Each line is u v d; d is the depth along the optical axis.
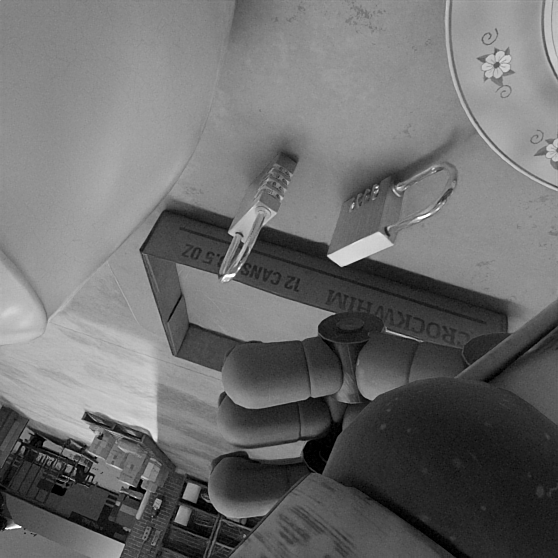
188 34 0.162
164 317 0.508
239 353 0.093
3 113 0.113
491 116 0.228
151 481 7.840
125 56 0.138
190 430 5.118
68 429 9.370
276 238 0.402
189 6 0.161
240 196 0.371
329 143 0.300
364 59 0.245
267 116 0.297
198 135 0.198
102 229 0.156
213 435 4.937
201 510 8.558
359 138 0.289
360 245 0.293
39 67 0.118
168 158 0.175
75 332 3.441
